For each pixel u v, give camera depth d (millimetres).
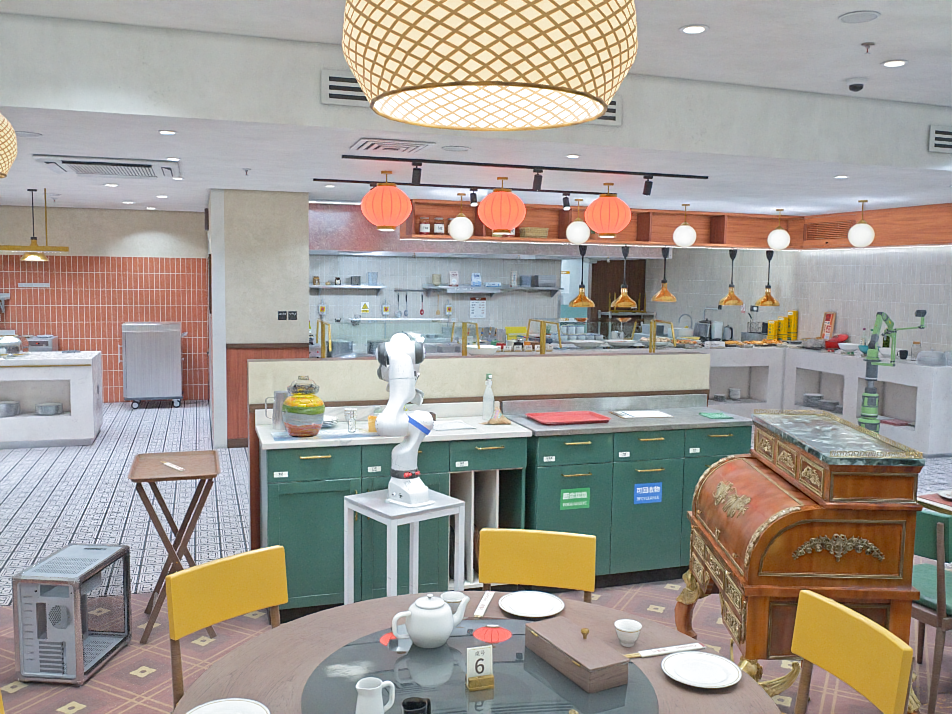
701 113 5279
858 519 2557
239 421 8276
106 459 7682
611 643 2233
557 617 2171
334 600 4135
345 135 4846
